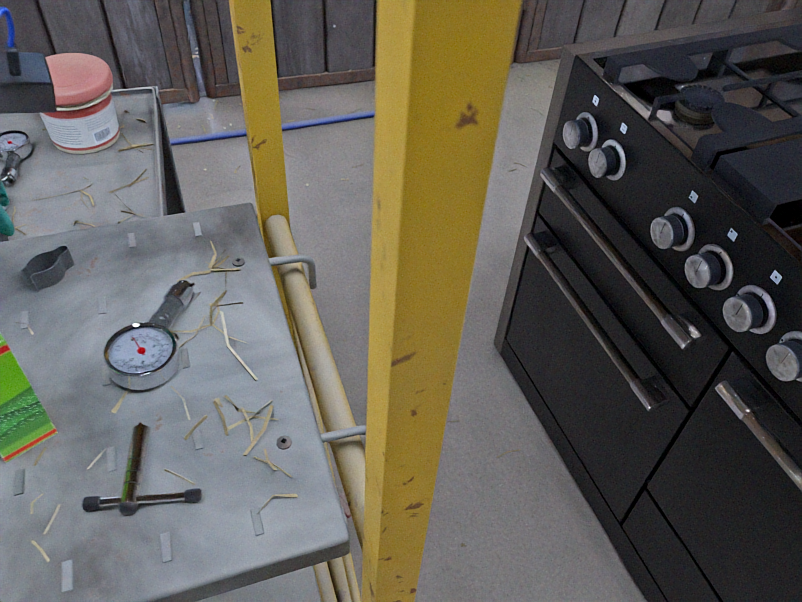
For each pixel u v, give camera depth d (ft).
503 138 8.155
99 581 1.477
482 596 4.586
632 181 3.695
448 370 0.993
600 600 4.610
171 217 2.258
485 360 5.912
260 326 1.967
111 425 1.730
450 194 0.749
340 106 8.443
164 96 8.002
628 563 4.669
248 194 7.238
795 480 2.928
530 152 7.991
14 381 1.527
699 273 3.222
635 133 3.585
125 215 3.305
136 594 1.463
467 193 0.756
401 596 1.599
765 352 3.103
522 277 5.157
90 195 3.376
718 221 3.184
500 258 6.773
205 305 2.010
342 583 2.676
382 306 0.916
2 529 1.543
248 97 2.083
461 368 5.841
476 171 0.737
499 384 5.749
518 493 5.095
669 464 3.971
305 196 7.263
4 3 6.893
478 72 0.650
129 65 7.656
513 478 5.174
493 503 5.031
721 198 3.136
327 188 7.371
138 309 1.988
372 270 0.930
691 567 4.009
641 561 4.508
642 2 9.237
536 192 4.674
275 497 1.621
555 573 4.713
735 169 3.144
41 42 7.239
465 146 0.708
